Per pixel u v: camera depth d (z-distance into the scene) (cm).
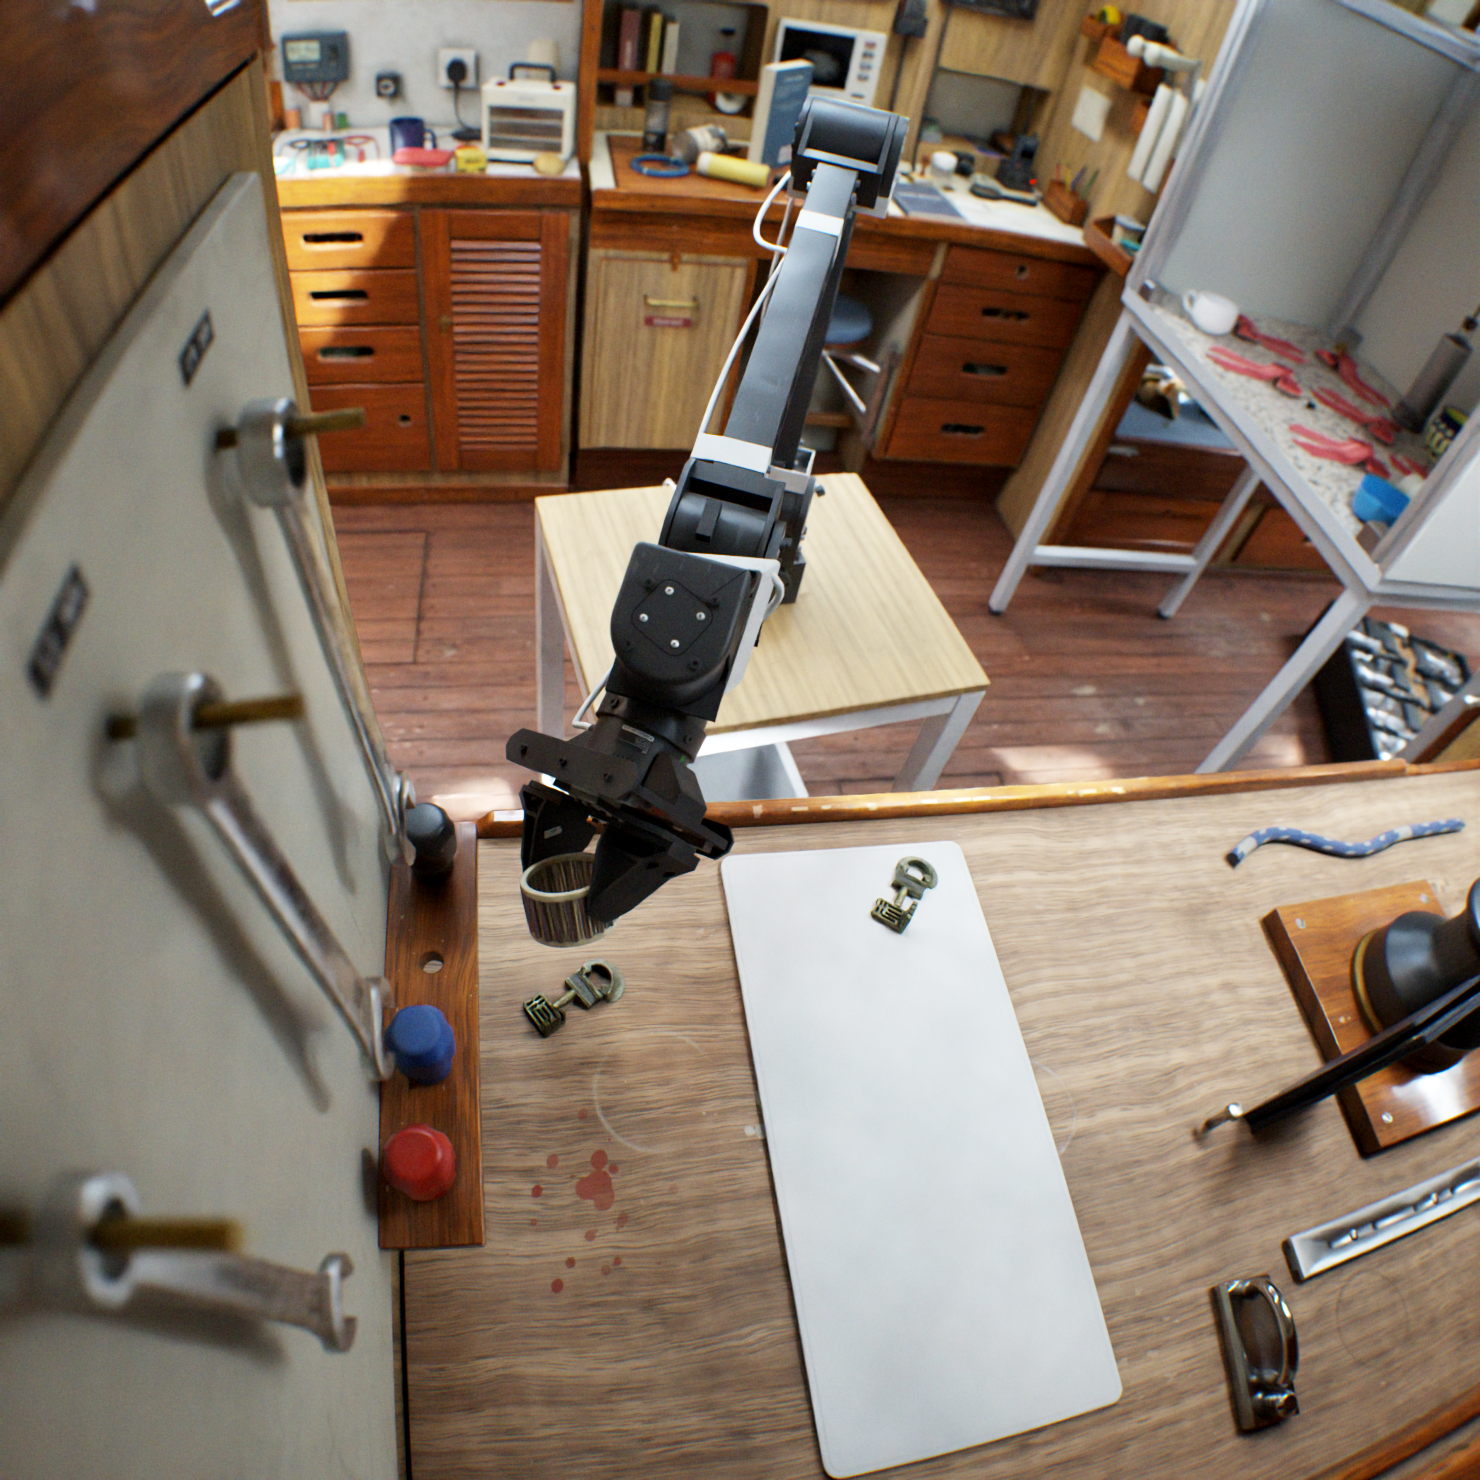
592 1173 53.6
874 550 119.0
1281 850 77.5
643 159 187.1
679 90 216.5
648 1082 58.0
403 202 165.0
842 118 62.7
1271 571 257.0
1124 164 183.9
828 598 111.6
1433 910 72.3
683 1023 60.9
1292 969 68.2
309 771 34.1
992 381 219.0
